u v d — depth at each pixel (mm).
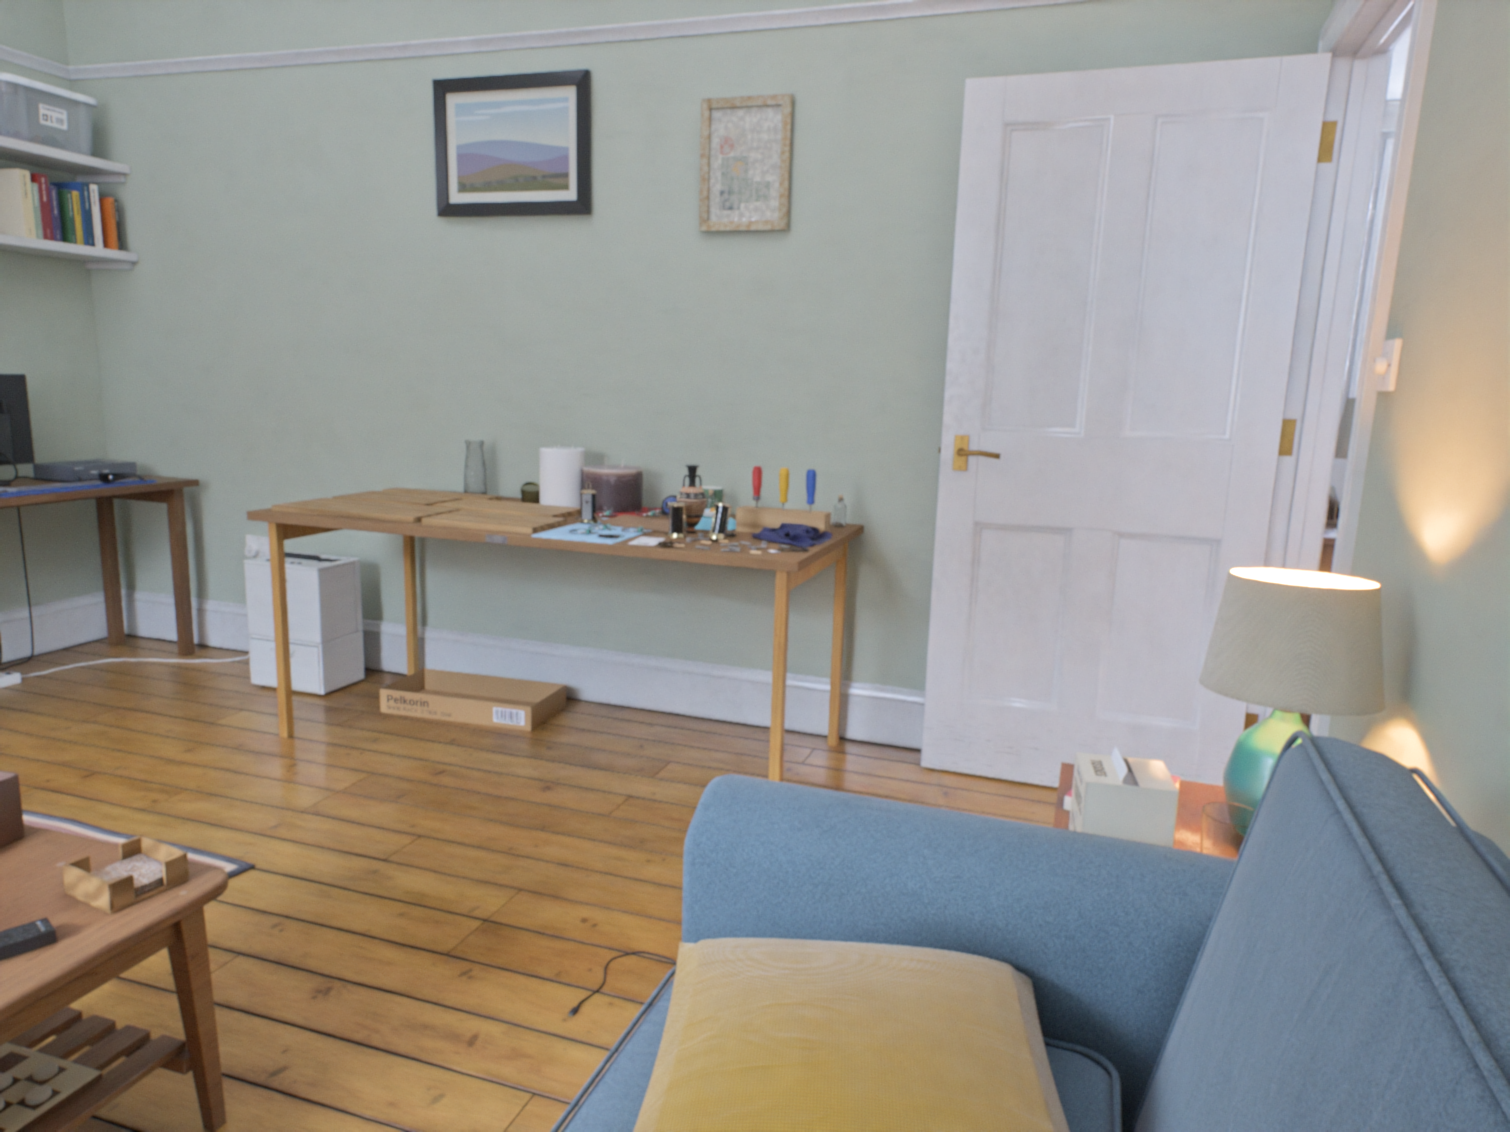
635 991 2008
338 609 3731
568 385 3581
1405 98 1750
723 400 3402
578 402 3580
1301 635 1398
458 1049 1826
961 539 3037
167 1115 1656
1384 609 1642
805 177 3193
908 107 3059
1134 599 2919
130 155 4041
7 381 3742
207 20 3821
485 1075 1762
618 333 3487
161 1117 1651
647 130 3336
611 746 3304
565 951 2138
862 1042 965
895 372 3200
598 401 3554
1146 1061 1180
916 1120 892
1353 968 706
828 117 3140
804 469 3349
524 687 3706
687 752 3272
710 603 3540
